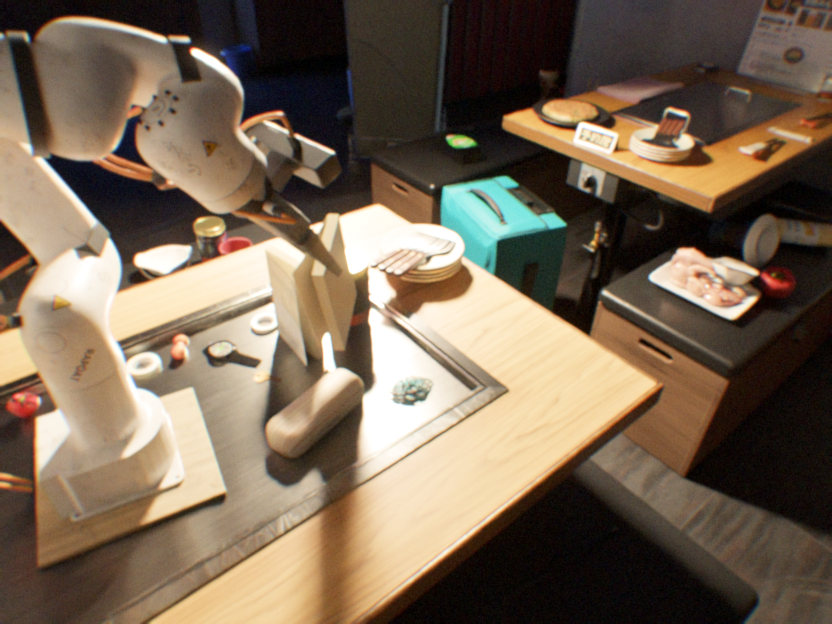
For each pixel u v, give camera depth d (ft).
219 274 3.613
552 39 14.042
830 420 5.840
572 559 3.088
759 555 4.654
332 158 1.937
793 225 5.753
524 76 14.034
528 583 2.983
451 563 2.218
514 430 2.662
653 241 8.618
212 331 3.243
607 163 5.306
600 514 3.331
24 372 2.884
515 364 3.019
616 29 8.854
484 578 3.012
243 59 14.445
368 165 10.565
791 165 5.471
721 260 5.218
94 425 2.155
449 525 2.268
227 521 2.309
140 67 1.693
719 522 4.884
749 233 5.244
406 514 2.302
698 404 4.804
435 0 8.360
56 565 2.148
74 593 2.068
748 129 5.946
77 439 2.212
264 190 1.935
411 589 2.089
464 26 12.137
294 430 2.529
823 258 5.659
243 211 1.884
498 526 2.355
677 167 5.122
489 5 12.296
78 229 2.152
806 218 6.311
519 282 5.384
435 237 3.750
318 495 2.350
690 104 6.509
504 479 2.446
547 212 5.452
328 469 2.520
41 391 2.838
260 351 3.119
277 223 1.976
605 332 5.313
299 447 2.526
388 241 3.714
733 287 4.985
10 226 2.112
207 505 2.364
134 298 3.394
